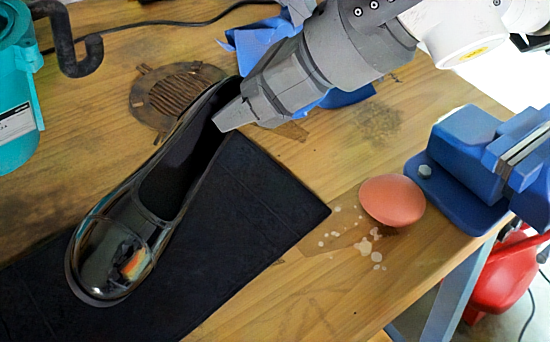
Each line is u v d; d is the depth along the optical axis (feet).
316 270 1.934
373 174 2.329
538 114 2.132
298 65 1.600
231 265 1.914
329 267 1.947
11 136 2.075
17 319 1.692
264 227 2.056
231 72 2.831
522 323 4.760
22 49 1.892
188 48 2.978
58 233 1.968
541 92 7.603
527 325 4.725
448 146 2.261
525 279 4.208
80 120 2.459
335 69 1.561
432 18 1.428
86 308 1.738
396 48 1.509
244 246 1.981
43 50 2.823
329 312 1.807
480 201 2.195
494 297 4.175
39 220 2.006
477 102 2.791
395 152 2.447
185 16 3.245
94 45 2.420
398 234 2.087
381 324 1.853
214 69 2.821
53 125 2.419
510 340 4.625
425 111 2.698
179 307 1.770
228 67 2.864
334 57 1.547
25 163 2.225
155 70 2.778
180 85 2.714
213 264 1.911
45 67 2.749
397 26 1.500
